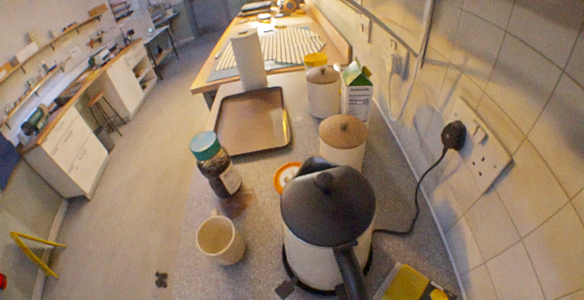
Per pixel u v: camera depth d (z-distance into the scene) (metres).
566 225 0.138
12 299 0.537
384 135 0.639
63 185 1.428
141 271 1.233
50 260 1.170
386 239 0.441
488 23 0.210
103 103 2.187
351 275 0.214
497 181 0.262
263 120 0.712
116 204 1.621
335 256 0.239
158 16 3.513
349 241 0.230
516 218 0.223
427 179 0.483
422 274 0.383
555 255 0.149
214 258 0.368
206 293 0.384
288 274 0.389
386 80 0.624
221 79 0.977
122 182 1.793
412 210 0.478
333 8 1.086
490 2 0.190
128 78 2.347
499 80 0.225
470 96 0.296
